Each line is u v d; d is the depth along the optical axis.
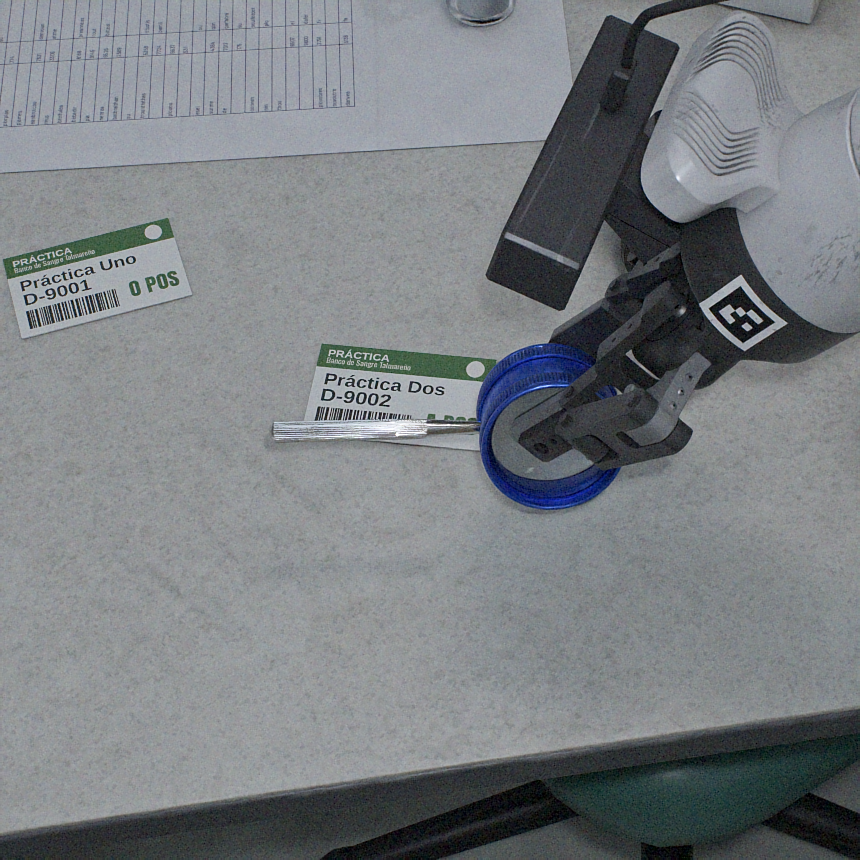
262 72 1.069
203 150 1.036
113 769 0.826
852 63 1.056
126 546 0.892
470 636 0.857
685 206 0.647
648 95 0.715
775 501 0.892
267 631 0.862
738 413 0.922
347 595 0.872
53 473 0.917
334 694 0.843
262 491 0.907
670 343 0.712
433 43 1.077
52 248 0.998
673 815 1.094
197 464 0.917
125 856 1.611
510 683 0.843
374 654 0.854
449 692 0.841
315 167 1.026
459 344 0.953
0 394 0.946
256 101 1.056
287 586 0.876
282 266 0.987
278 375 0.946
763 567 0.872
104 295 0.979
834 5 1.083
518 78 1.058
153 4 1.104
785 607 0.859
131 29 1.093
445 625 0.861
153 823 0.820
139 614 0.870
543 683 0.842
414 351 0.952
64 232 1.006
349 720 0.835
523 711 0.834
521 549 0.882
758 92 0.674
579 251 0.665
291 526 0.895
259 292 0.978
